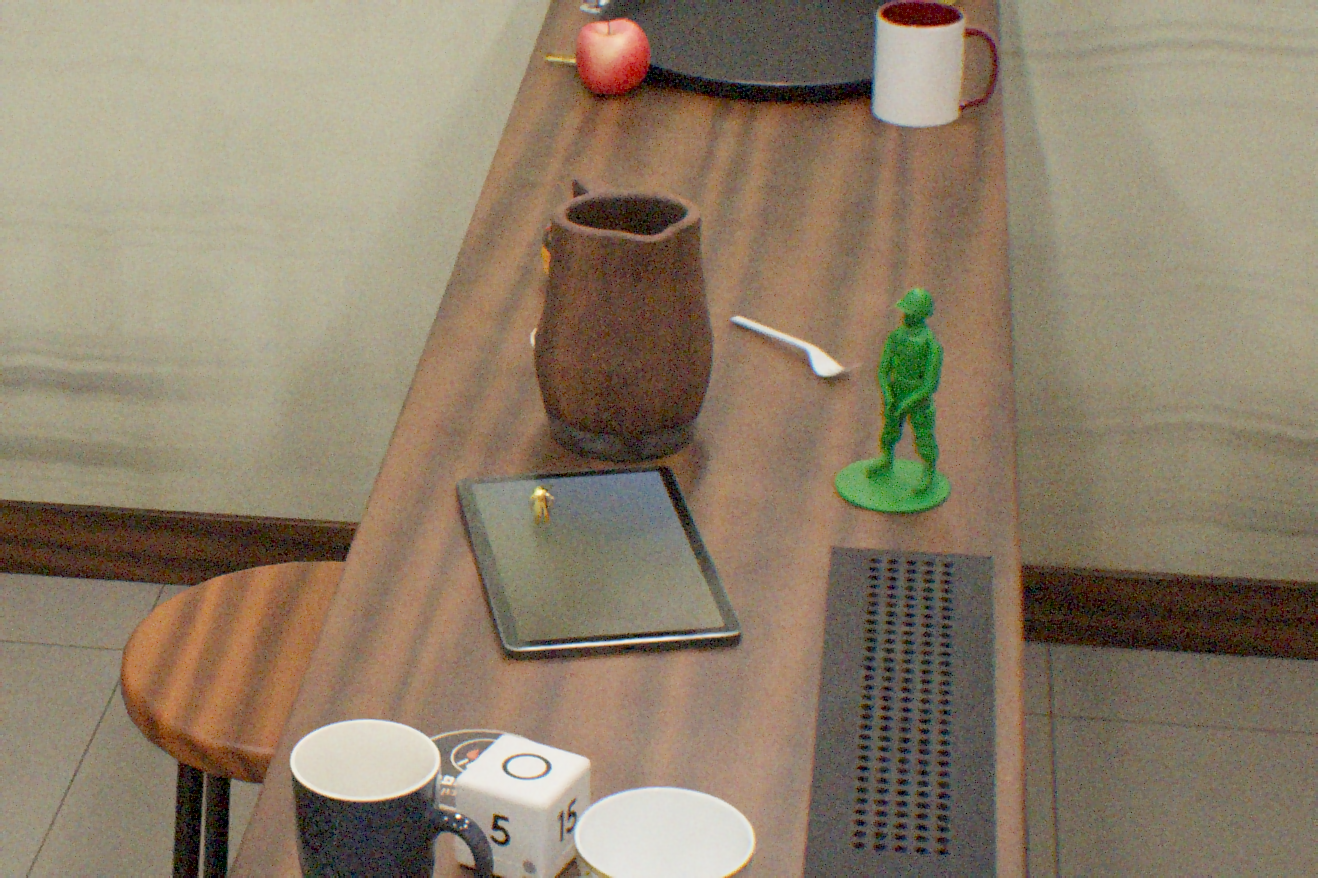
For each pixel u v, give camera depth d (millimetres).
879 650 1985
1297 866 3582
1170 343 3867
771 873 1788
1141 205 3798
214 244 4102
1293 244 3775
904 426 2298
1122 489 3968
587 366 2229
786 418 2318
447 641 2045
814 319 2476
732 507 2195
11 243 4168
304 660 2625
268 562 4278
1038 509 4007
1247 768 3776
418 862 1690
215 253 4108
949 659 1970
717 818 1754
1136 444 3937
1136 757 3813
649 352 2216
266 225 4074
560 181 2765
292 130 4007
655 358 2219
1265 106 3708
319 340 4130
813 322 2471
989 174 2738
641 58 2928
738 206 2695
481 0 3873
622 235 2187
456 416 2347
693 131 2862
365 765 1741
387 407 4152
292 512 4254
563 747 1922
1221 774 3767
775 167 2773
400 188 4009
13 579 4364
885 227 2639
